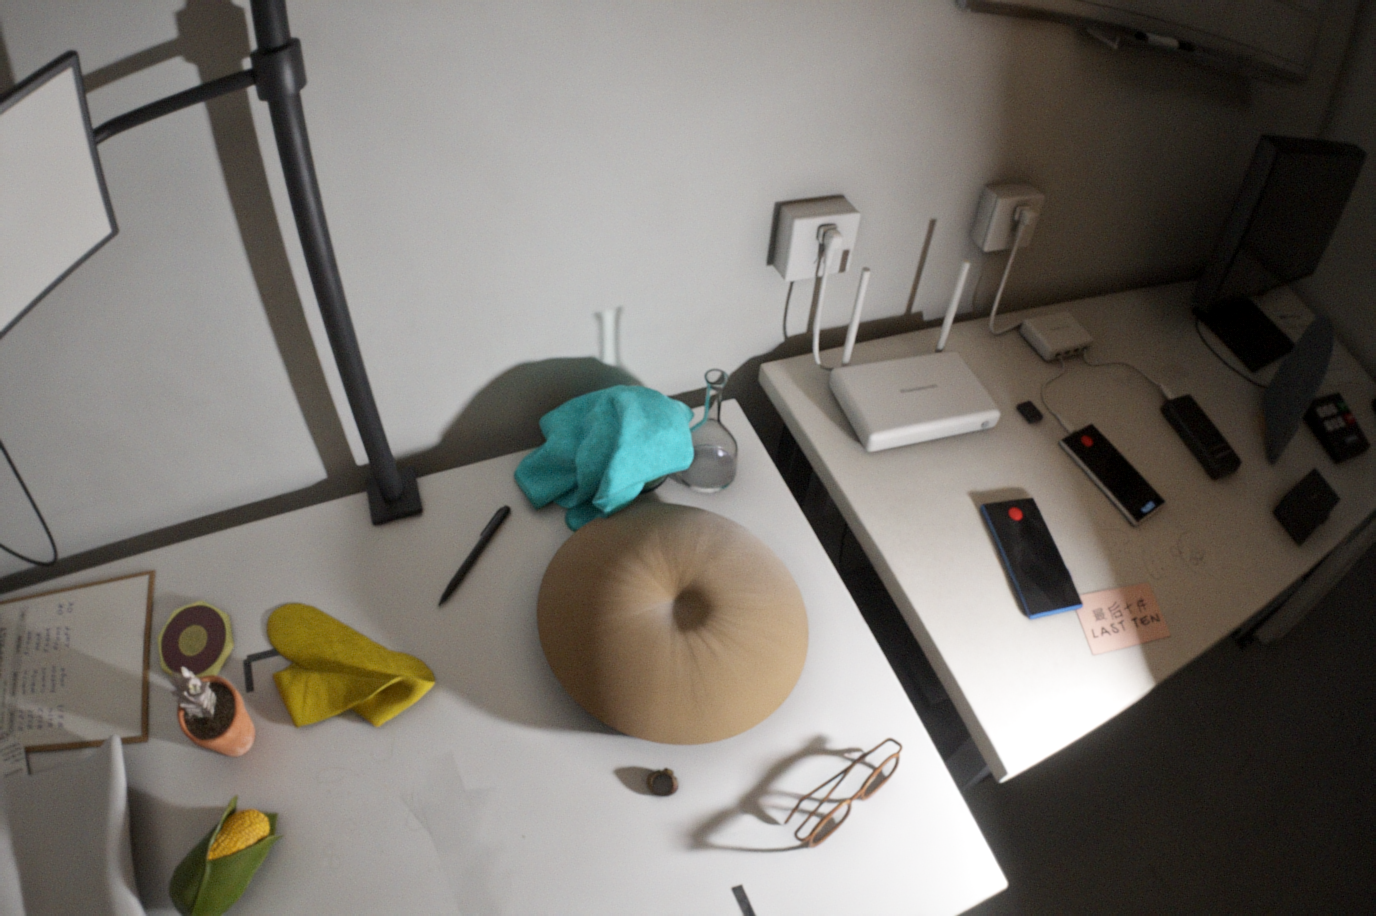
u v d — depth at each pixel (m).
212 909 0.520
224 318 0.685
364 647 0.751
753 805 0.674
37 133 0.367
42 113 0.362
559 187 0.736
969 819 0.663
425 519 0.862
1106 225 1.074
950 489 0.885
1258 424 1.000
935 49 0.745
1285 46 0.857
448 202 0.701
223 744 0.614
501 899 0.602
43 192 0.401
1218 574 0.815
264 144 0.576
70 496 0.738
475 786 0.671
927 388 0.943
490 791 0.669
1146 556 0.831
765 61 0.702
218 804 0.623
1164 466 0.928
